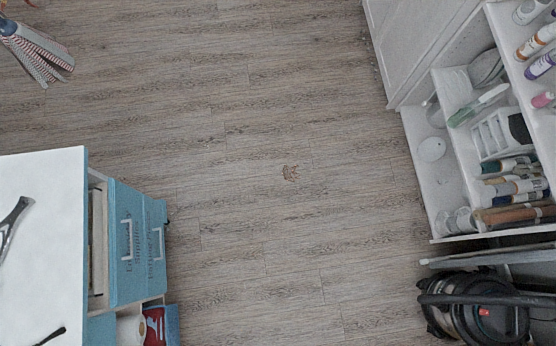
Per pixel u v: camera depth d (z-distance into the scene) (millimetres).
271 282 1712
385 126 1951
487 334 1278
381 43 1874
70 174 927
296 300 1691
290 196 1832
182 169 1862
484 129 1361
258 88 2002
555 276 1403
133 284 1190
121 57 2043
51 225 889
